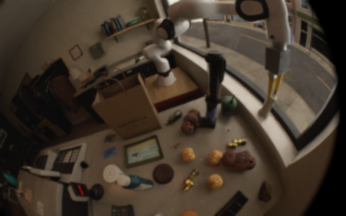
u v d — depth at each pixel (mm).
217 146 375
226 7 222
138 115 445
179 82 924
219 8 243
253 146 297
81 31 1199
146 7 1173
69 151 545
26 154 2309
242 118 406
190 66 966
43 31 875
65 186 396
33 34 784
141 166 423
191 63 909
